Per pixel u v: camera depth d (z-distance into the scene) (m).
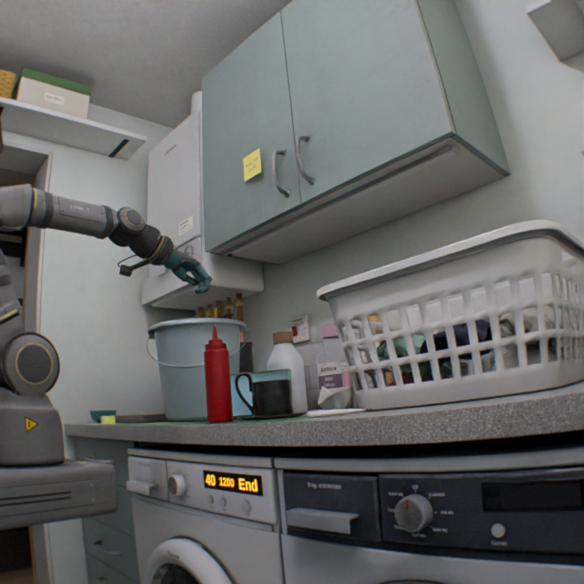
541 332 0.665
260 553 0.806
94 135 1.864
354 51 1.170
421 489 0.592
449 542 0.548
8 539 2.337
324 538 0.706
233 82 1.572
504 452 0.534
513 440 0.626
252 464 0.846
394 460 0.634
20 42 1.568
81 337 1.772
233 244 1.513
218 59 1.864
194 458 0.984
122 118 2.134
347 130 1.160
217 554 0.897
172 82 1.974
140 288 2.005
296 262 1.713
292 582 0.739
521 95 1.146
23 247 2.874
